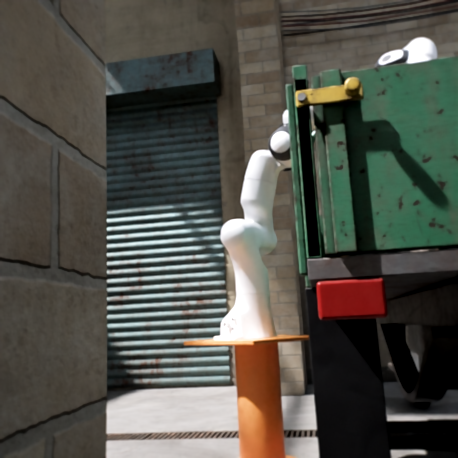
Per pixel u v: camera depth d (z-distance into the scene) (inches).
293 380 130.08
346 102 28.55
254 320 63.09
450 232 26.30
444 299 33.77
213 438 85.85
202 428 94.52
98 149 14.84
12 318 10.09
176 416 108.64
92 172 14.29
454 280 33.02
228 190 167.16
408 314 48.20
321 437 31.56
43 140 11.82
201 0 181.68
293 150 29.29
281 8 175.56
